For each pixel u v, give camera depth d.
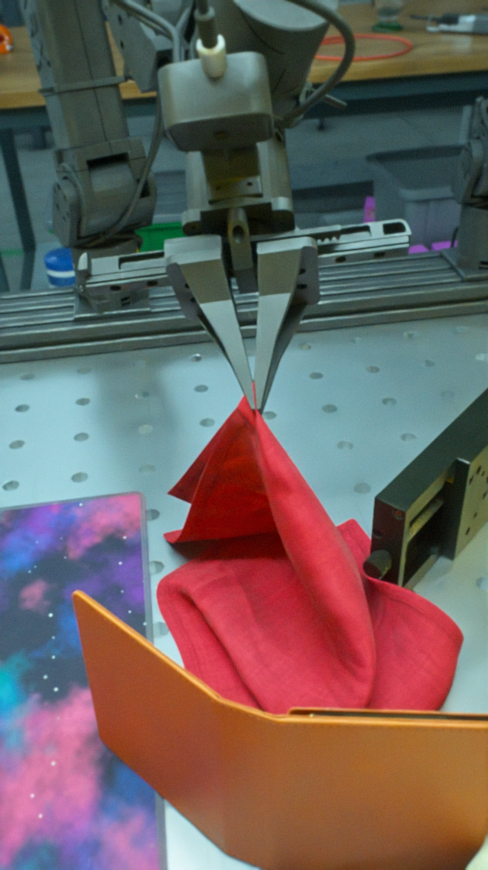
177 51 0.401
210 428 0.623
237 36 0.367
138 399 0.660
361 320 0.743
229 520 0.472
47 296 0.757
